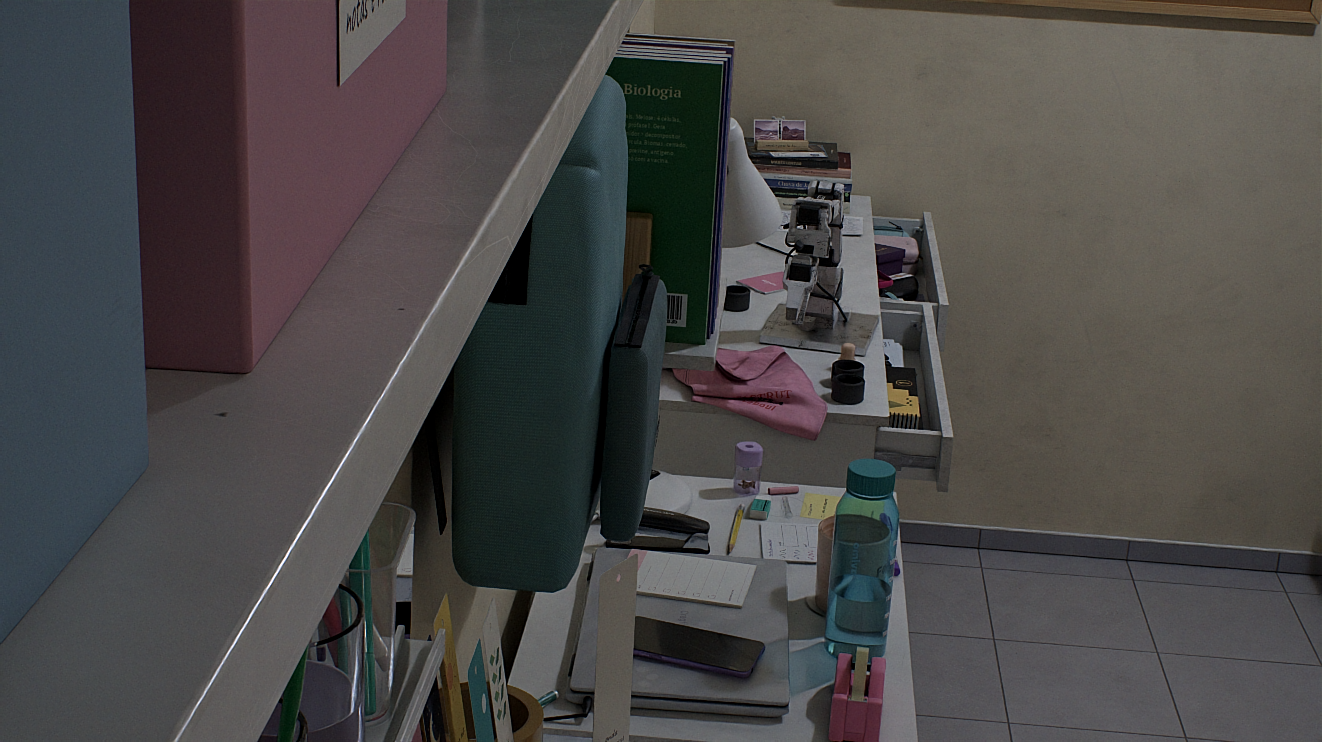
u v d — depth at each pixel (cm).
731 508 243.7
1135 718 350.1
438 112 46.2
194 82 27.9
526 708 150.4
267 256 30.0
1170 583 402.9
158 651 21.4
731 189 242.3
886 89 382.4
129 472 25.2
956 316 397.2
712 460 280.3
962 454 407.4
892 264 363.1
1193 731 346.8
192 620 22.1
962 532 412.6
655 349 157.0
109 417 24.2
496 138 44.1
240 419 27.8
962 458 407.7
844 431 277.2
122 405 24.7
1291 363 395.1
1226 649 376.7
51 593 22.5
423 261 35.2
